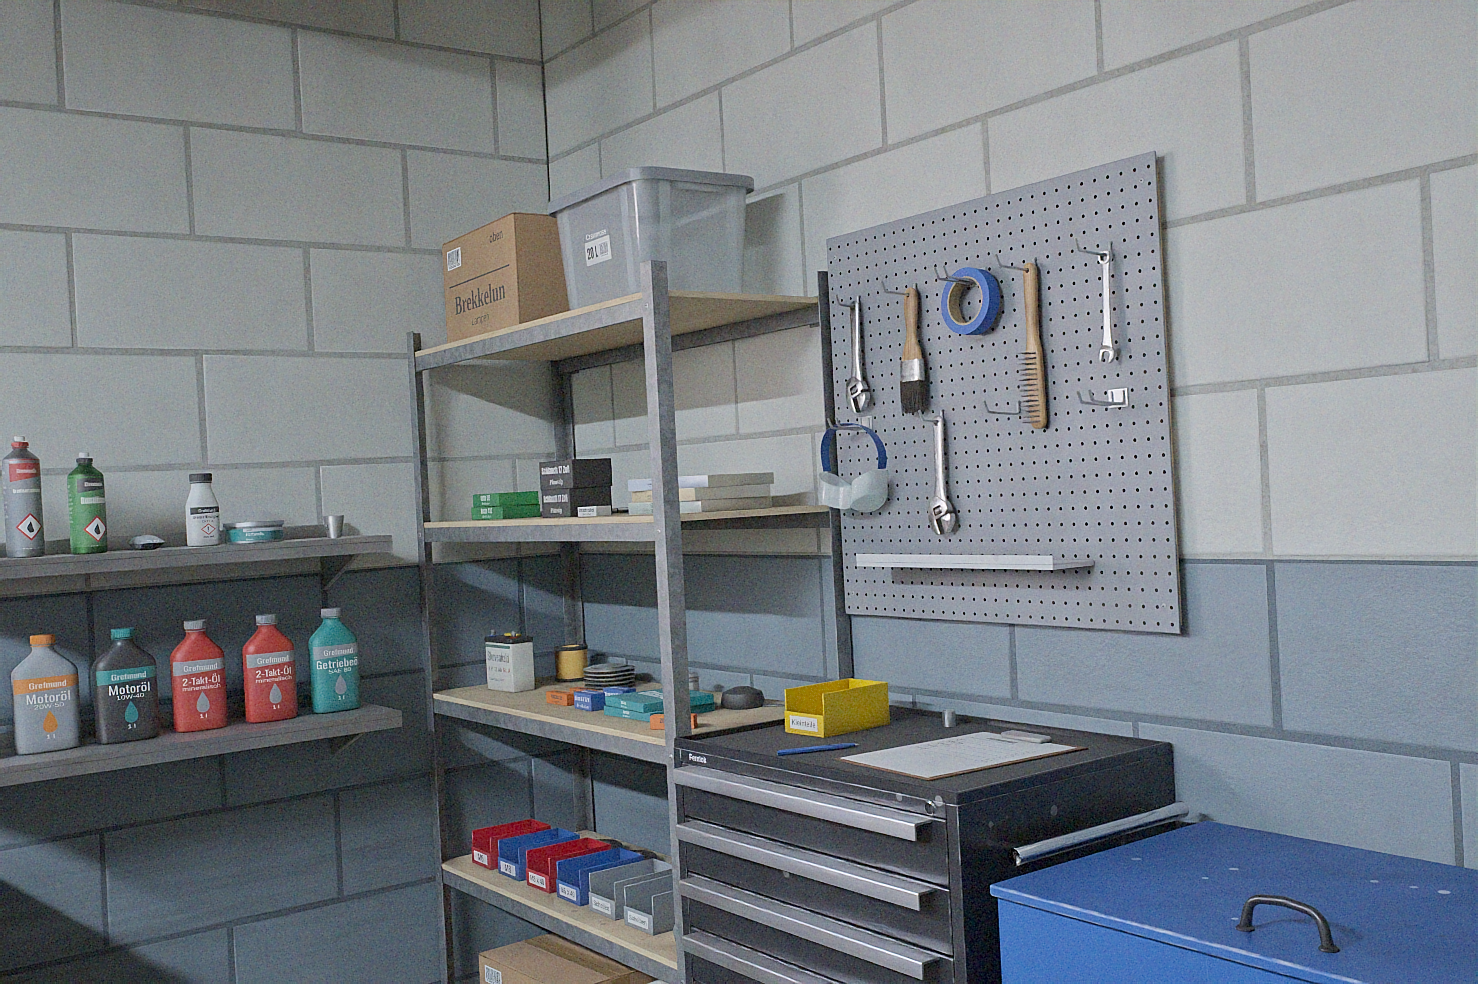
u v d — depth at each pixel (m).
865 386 2.627
